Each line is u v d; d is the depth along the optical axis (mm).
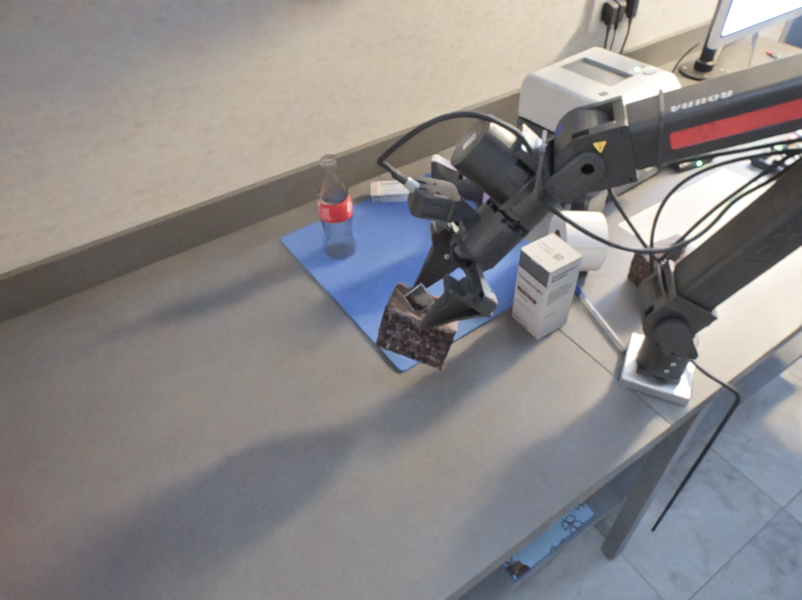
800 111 454
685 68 1372
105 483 650
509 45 1109
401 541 595
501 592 1206
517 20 1084
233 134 891
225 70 826
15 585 574
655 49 1355
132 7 715
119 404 728
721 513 1516
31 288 832
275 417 708
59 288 856
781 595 1370
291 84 897
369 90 986
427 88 1056
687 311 616
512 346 779
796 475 1587
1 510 630
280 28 836
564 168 514
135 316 839
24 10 656
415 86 1037
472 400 718
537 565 1243
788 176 533
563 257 715
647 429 682
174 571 579
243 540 600
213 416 711
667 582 1397
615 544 1371
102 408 724
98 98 753
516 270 883
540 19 1116
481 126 545
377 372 753
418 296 640
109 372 765
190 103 825
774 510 1518
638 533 1484
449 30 1008
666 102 491
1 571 584
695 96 480
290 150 966
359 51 931
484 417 700
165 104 806
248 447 679
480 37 1057
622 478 1381
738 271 573
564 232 825
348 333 804
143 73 766
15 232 791
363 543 594
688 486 1572
